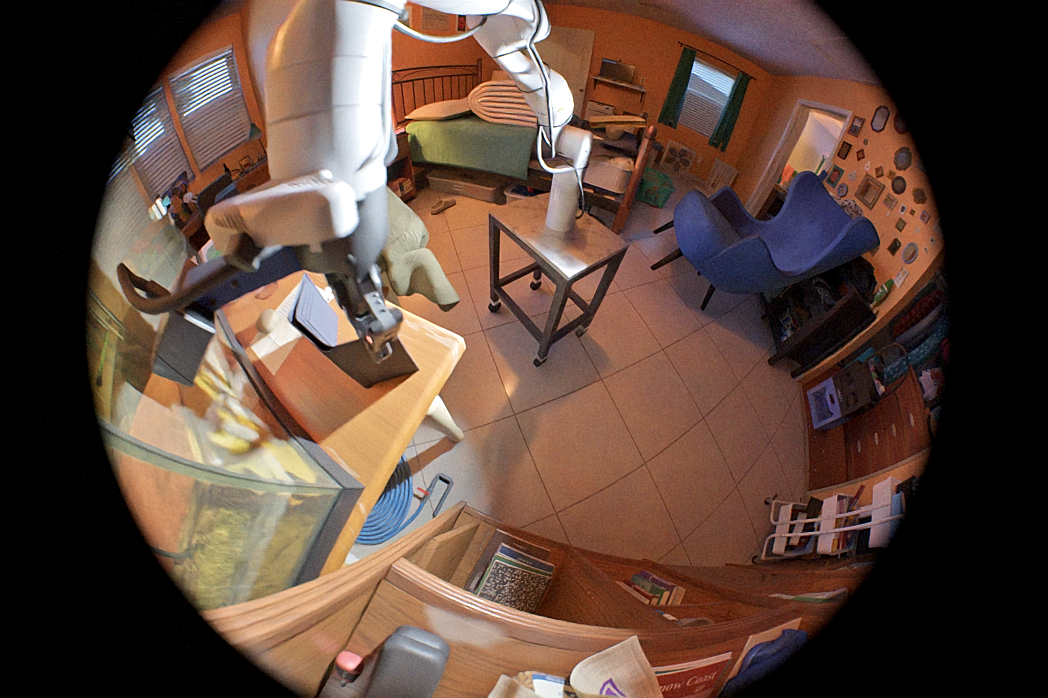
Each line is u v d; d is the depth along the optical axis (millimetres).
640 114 2990
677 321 1374
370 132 94
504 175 1616
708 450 912
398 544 227
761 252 834
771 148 1711
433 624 129
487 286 1415
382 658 65
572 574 491
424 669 67
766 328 1423
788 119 1231
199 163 710
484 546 631
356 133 86
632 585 488
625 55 2288
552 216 748
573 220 788
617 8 1575
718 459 879
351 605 99
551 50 2567
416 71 1353
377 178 117
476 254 1571
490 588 476
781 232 1052
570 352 1204
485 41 207
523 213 829
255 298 349
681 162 3093
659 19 1485
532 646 119
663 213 2231
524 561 571
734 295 1598
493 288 1147
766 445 888
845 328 673
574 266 684
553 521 757
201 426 74
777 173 1780
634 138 1827
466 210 1888
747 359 1238
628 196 1355
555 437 962
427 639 106
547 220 780
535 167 1519
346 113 75
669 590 380
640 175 1223
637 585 479
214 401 115
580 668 89
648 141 1043
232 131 886
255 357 278
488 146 1459
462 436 910
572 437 964
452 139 1499
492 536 654
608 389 1100
